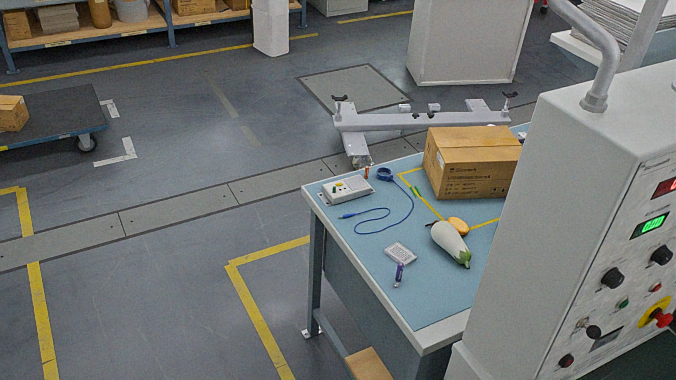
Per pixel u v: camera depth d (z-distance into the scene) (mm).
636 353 1328
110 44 4484
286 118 3759
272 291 2581
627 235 926
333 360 2311
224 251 2763
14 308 2427
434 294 1595
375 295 1804
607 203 852
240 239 2835
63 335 2334
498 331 1189
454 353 1329
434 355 1674
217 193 3105
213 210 2993
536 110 930
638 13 1201
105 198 3023
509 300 1128
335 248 2008
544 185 959
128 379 2193
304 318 2470
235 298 2537
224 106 3836
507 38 4110
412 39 4270
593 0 1294
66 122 3218
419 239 1769
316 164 3368
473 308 1250
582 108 884
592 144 848
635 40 1154
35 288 2517
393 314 1558
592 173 862
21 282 2541
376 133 3676
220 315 2458
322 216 1845
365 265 1668
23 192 3023
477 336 1265
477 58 4174
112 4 4444
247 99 3927
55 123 3204
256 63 4365
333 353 2338
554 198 946
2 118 3061
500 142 1935
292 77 4218
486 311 1209
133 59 4304
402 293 1591
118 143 3428
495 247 1123
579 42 1346
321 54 4554
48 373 2193
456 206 1907
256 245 2808
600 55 1294
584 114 869
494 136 1968
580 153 873
